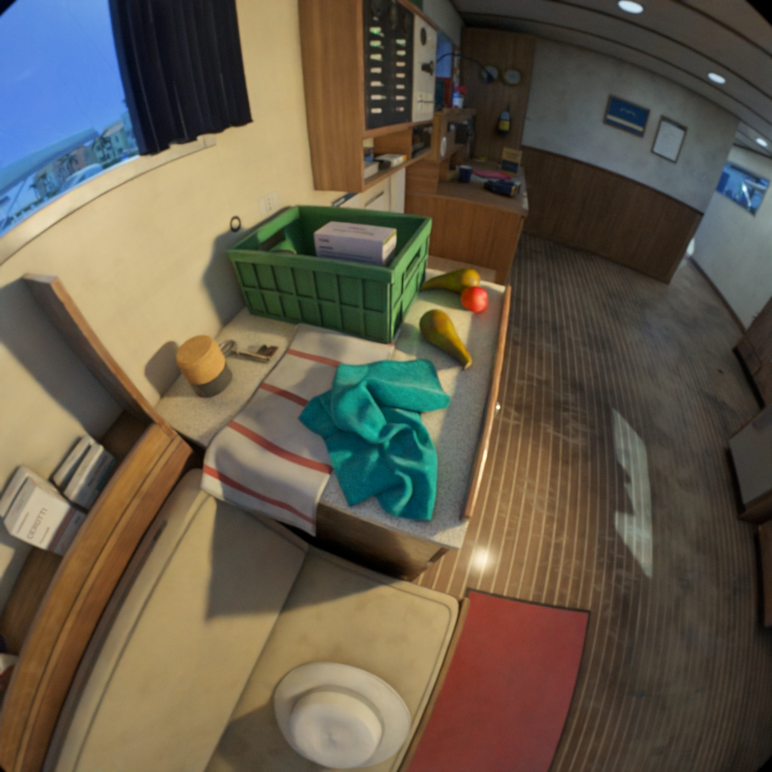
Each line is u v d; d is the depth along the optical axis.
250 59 0.366
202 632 0.376
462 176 1.539
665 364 1.755
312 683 0.472
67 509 0.274
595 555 1.043
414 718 0.445
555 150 2.194
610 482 1.247
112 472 0.352
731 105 0.846
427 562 0.532
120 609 0.272
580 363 1.742
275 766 0.353
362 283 0.486
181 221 0.427
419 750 0.627
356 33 0.402
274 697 0.463
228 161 0.461
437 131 1.134
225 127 0.378
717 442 1.323
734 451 1.143
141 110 0.239
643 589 0.909
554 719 0.643
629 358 1.782
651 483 1.218
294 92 0.515
